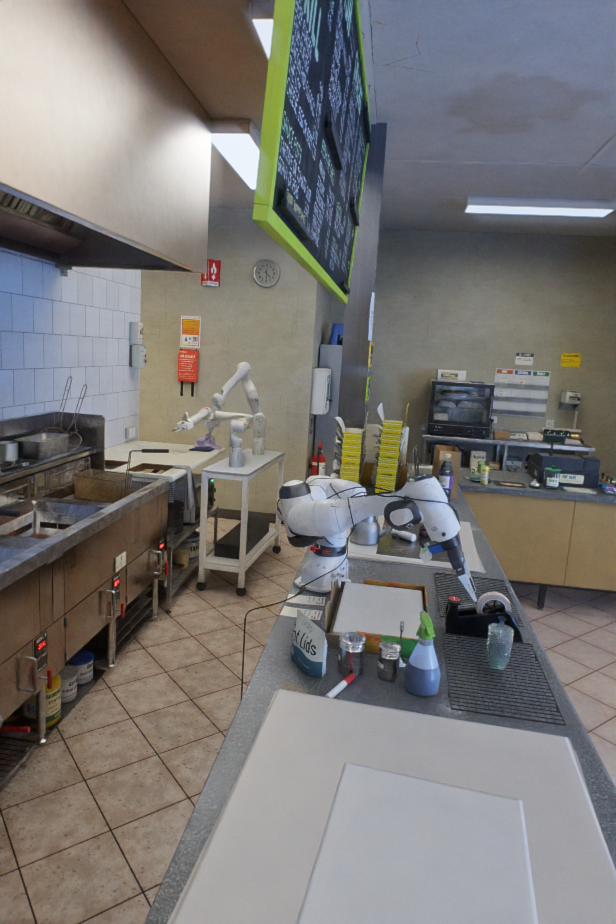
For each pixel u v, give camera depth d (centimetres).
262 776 121.6
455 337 701.0
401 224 665.7
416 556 264.3
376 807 115.1
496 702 156.3
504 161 436.6
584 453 702.7
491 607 192.5
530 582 438.3
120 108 240.0
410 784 121.8
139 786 242.4
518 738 138.9
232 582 457.4
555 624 417.9
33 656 241.9
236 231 577.9
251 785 118.9
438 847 106.5
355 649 162.6
